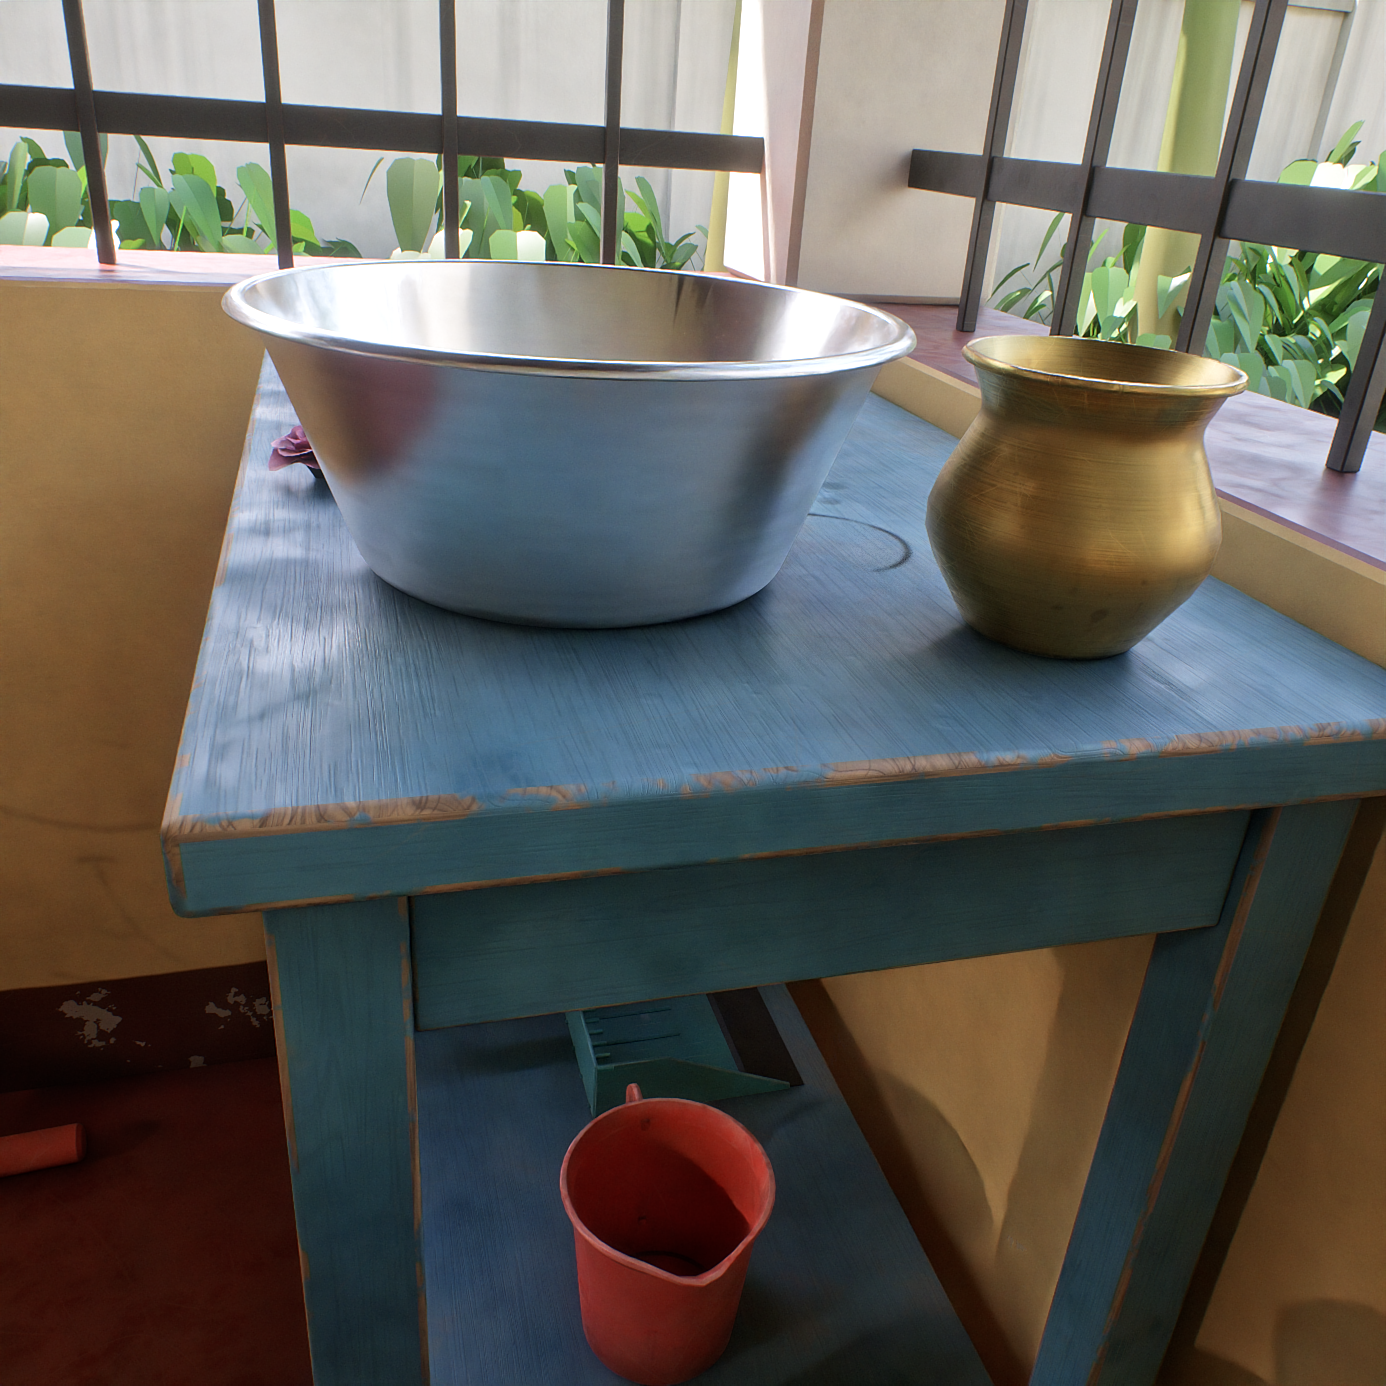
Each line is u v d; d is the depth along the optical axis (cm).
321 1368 41.6
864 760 34.7
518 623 41.5
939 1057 82.9
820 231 100.5
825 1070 91.3
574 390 34.6
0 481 91.6
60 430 91.2
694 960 39.3
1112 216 74.5
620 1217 73.6
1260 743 38.2
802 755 34.7
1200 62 371.1
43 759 101.8
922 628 44.3
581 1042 88.0
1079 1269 56.4
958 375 75.8
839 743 35.6
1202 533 39.5
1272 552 50.2
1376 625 45.4
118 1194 105.2
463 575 40.2
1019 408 39.2
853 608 45.6
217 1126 112.8
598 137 101.5
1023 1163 72.8
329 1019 35.4
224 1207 104.7
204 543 97.7
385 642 40.0
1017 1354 74.9
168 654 100.9
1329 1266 49.5
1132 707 39.3
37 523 93.6
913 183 99.5
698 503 38.7
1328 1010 48.8
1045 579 39.2
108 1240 101.0
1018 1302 74.4
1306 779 39.4
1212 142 381.2
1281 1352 52.5
